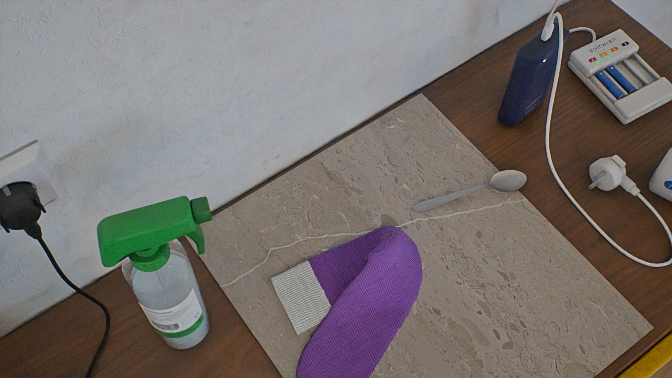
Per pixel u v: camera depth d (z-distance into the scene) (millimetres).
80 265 764
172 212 583
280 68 731
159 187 750
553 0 990
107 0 544
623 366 749
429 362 748
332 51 764
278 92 758
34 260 712
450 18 861
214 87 690
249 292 787
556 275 798
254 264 804
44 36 533
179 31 611
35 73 552
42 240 650
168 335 719
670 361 1572
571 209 843
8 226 602
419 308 778
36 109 577
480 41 947
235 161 801
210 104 704
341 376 736
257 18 658
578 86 936
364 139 890
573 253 811
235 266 803
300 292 782
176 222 581
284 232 824
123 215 585
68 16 533
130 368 747
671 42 1431
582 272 800
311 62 755
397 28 807
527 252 812
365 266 758
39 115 584
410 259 799
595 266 806
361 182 858
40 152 604
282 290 783
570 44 973
